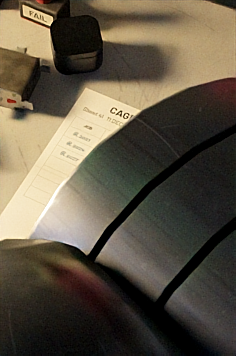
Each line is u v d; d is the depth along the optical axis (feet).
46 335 0.546
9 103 3.048
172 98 0.718
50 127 3.036
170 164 0.666
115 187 0.674
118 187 0.672
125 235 0.649
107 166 0.687
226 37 3.249
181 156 0.668
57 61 3.075
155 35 3.250
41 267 0.604
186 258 0.615
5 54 3.073
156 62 3.186
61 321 0.555
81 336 0.546
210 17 3.298
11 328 0.551
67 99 3.098
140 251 0.636
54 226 0.693
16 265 0.608
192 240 0.619
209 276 0.599
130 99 3.101
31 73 3.036
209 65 3.182
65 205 0.692
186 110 0.704
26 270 0.600
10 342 0.544
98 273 0.617
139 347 0.552
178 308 0.600
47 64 3.176
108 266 0.648
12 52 3.077
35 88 3.120
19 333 0.547
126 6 3.321
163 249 0.627
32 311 0.562
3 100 3.045
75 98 3.100
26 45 3.219
